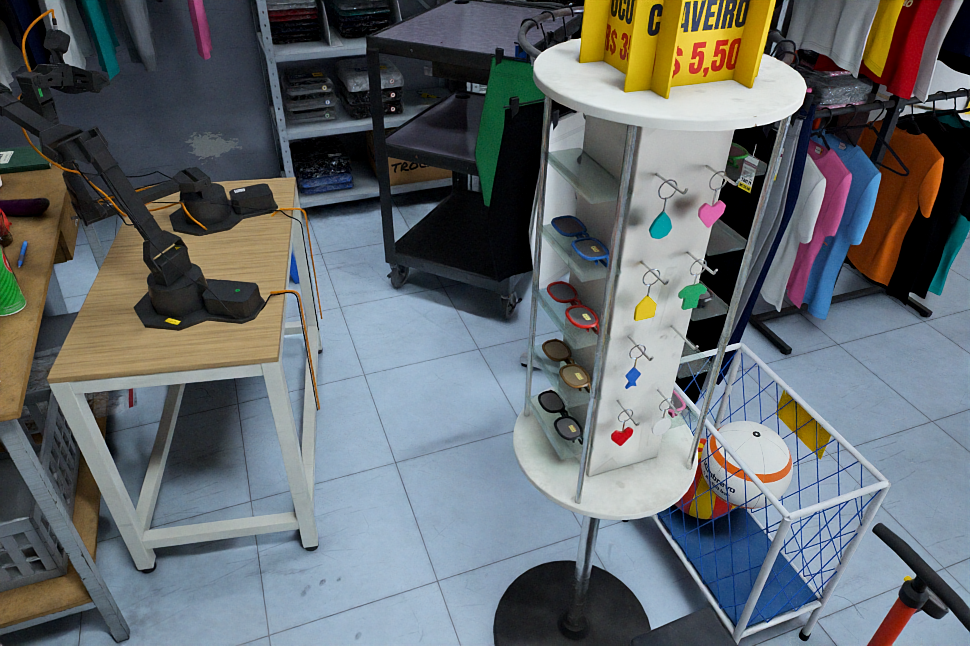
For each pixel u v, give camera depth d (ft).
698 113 2.694
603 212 3.416
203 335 5.311
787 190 5.814
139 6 8.533
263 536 6.653
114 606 5.605
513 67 6.601
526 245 6.382
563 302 3.747
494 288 9.073
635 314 3.441
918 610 4.468
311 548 6.498
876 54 6.950
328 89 10.690
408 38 7.869
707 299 3.778
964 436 7.830
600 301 3.640
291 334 8.560
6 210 5.976
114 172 5.056
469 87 11.079
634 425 4.139
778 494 5.276
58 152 4.918
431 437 7.703
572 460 4.388
